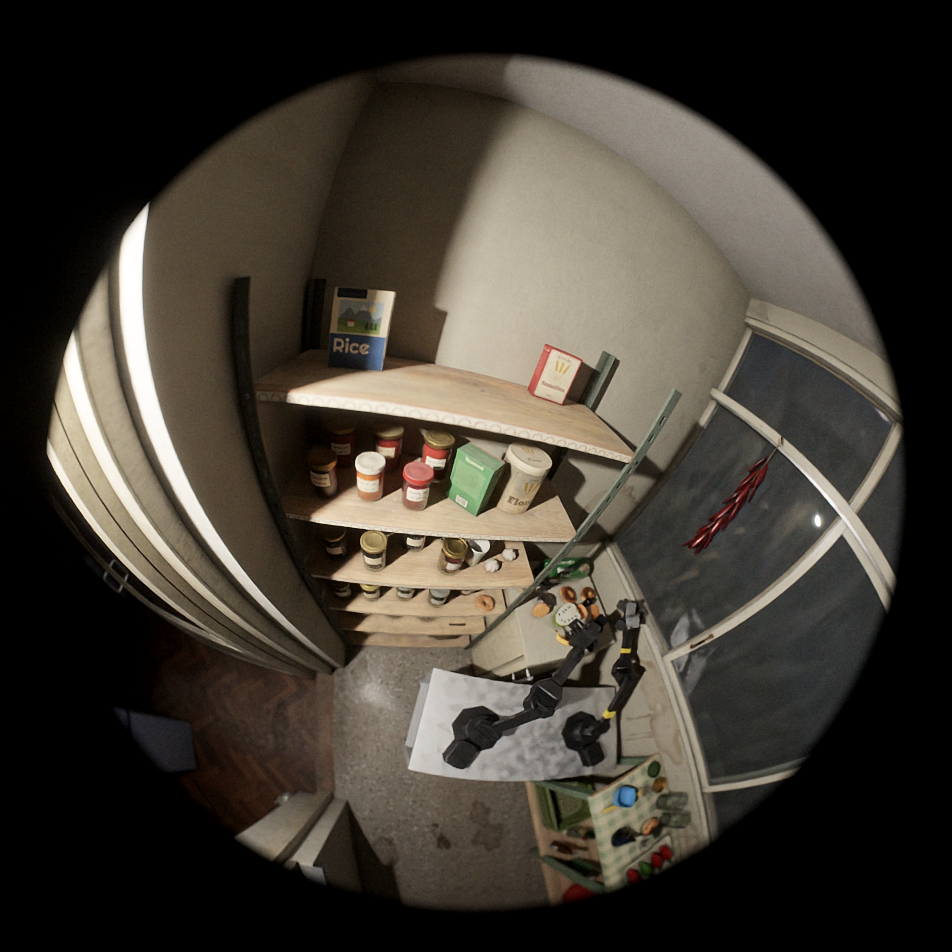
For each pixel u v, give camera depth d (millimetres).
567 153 233
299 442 622
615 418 812
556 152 235
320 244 347
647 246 406
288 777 490
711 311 521
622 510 1207
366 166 230
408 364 555
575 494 1055
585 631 704
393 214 341
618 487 585
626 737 734
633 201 311
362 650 1354
